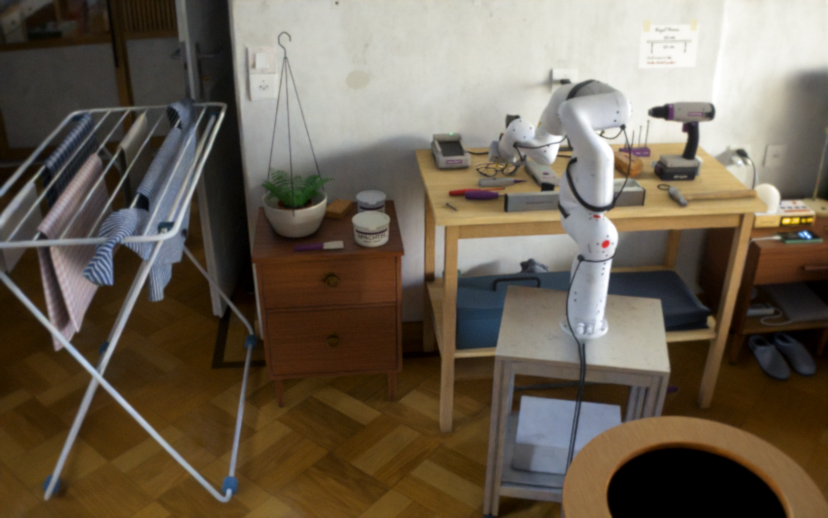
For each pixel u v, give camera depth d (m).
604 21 2.506
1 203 4.195
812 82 2.743
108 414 2.638
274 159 2.629
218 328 3.110
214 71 2.953
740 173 2.898
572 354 1.946
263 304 2.453
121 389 2.761
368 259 2.413
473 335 2.433
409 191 2.734
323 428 2.592
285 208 2.431
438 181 2.401
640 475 0.827
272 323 2.489
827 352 2.917
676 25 2.531
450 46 2.503
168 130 4.570
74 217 1.875
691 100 2.667
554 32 2.510
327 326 2.514
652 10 2.500
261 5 2.380
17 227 1.830
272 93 2.511
